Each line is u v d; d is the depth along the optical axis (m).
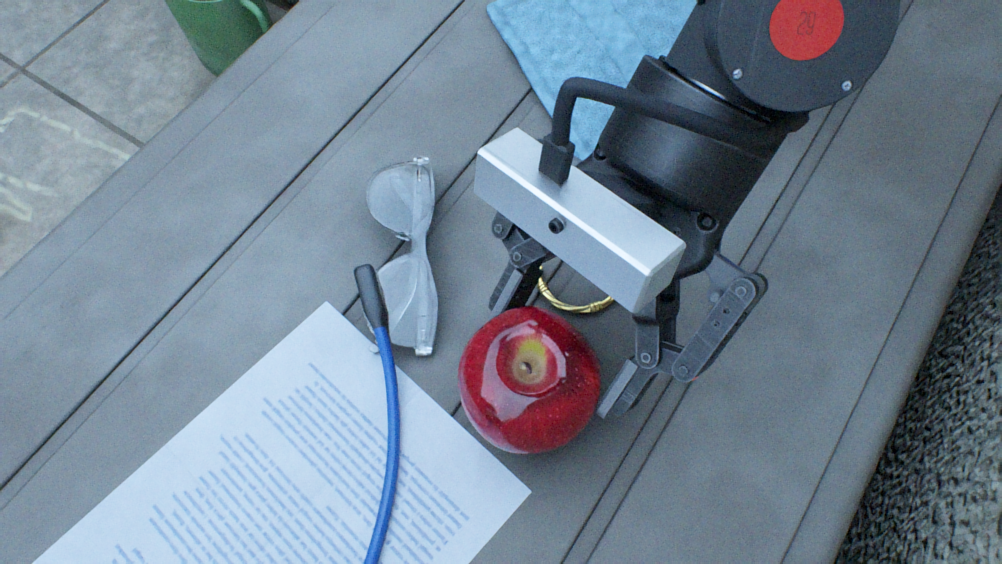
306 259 0.479
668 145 0.307
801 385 0.427
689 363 0.339
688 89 0.299
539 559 0.389
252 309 0.463
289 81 0.551
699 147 0.303
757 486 0.402
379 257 0.477
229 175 0.512
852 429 0.417
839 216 0.479
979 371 0.541
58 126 1.318
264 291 0.469
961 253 0.468
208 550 0.396
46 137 1.308
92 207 0.508
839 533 0.394
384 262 0.476
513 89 0.539
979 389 0.522
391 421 0.418
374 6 0.584
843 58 0.241
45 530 0.405
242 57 0.569
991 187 0.490
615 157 0.323
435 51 0.559
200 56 1.326
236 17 1.202
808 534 0.392
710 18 0.261
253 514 0.404
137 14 1.443
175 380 0.443
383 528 0.392
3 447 0.428
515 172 0.285
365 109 0.539
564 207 0.275
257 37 1.258
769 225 0.481
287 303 0.464
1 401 0.441
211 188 0.508
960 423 0.520
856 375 0.429
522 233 0.391
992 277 0.632
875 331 0.441
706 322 0.332
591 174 0.305
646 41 0.523
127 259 0.484
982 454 0.459
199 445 0.424
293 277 0.473
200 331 0.457
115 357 0.451
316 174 0.510
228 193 0.505
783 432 0.415
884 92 0.525
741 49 0.245
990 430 0.467
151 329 0.461
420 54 0.562
